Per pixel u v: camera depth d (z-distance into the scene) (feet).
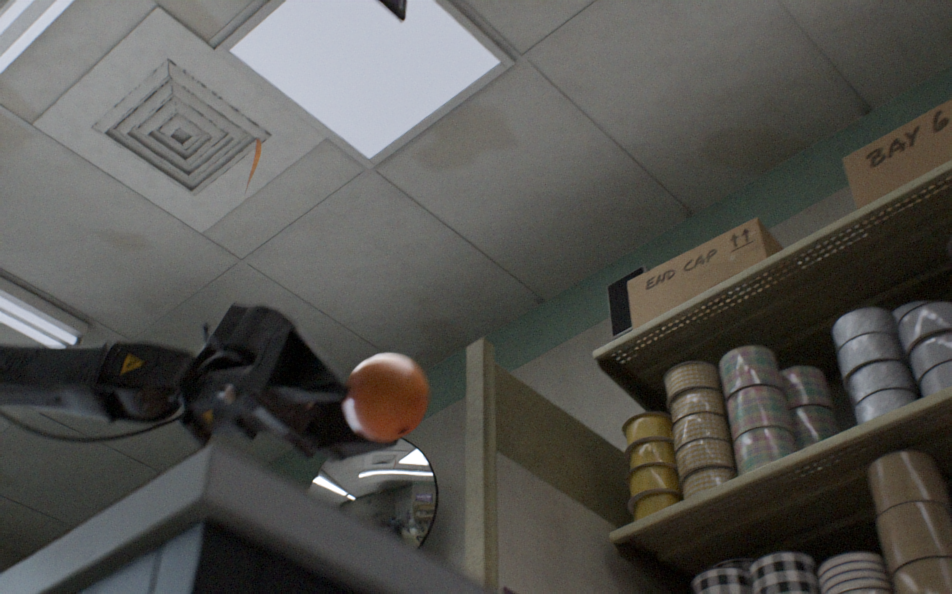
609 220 12.085
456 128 11.167
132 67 10.592
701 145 11.336
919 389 7.036
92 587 1.831
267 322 3.676
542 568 7.244
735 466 7.735
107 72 10.635
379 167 11.513
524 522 7.329
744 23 10.302
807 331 8.709
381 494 11.947
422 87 10.759
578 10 10.192
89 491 15.863
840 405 8.977
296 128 11.112
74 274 12.681
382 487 11.978
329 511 1.852
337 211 11.979
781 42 10.454
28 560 1.968
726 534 7.749
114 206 11.930
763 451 7.413
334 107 10.932
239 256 12.475
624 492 8.738
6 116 11.051
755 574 6.971
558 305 12.790
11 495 15.916
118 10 10.198
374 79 10.691
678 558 8.102
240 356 3.623
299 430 3.387
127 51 10.463
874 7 10.192
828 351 8.921
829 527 7.729
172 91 10.709
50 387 3.435
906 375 7.110
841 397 9.008
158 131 11.127
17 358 3.649
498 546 7.005
